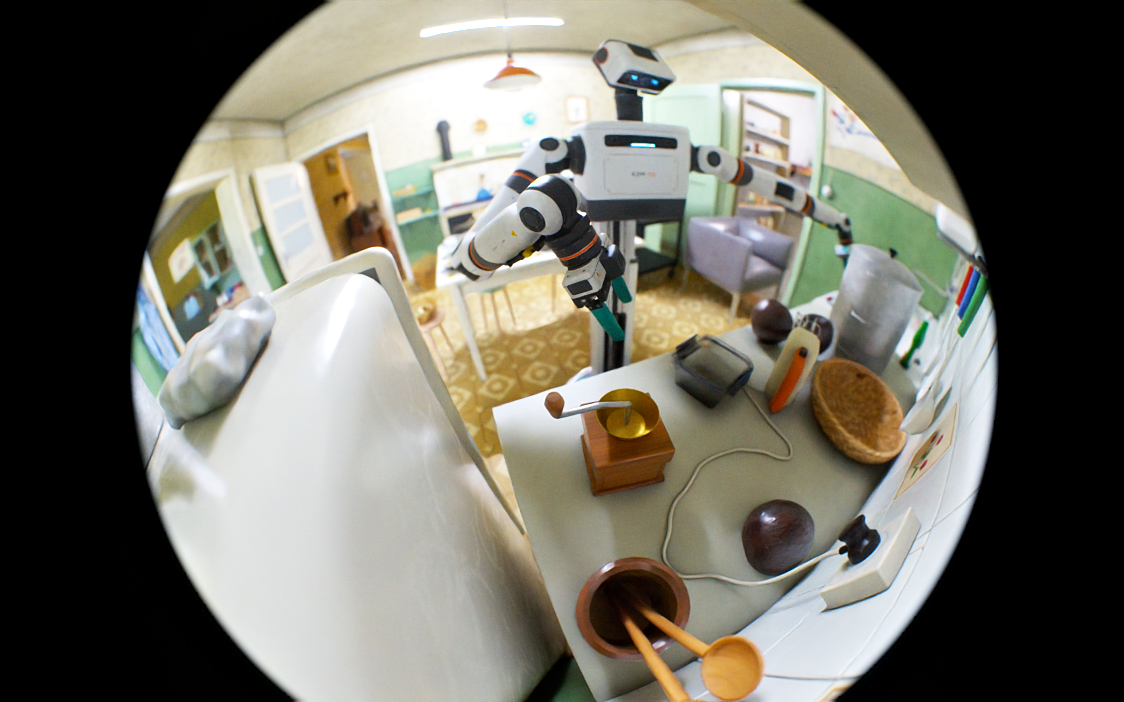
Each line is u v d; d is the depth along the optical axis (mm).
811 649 86
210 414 102
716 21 1018
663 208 693
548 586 337
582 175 650
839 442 397
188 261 1490
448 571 205
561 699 254
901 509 150
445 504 280
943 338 233
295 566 66
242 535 55
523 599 441
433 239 3295
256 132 1066
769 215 2950
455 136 2605
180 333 1827
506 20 811
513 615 324
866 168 895
